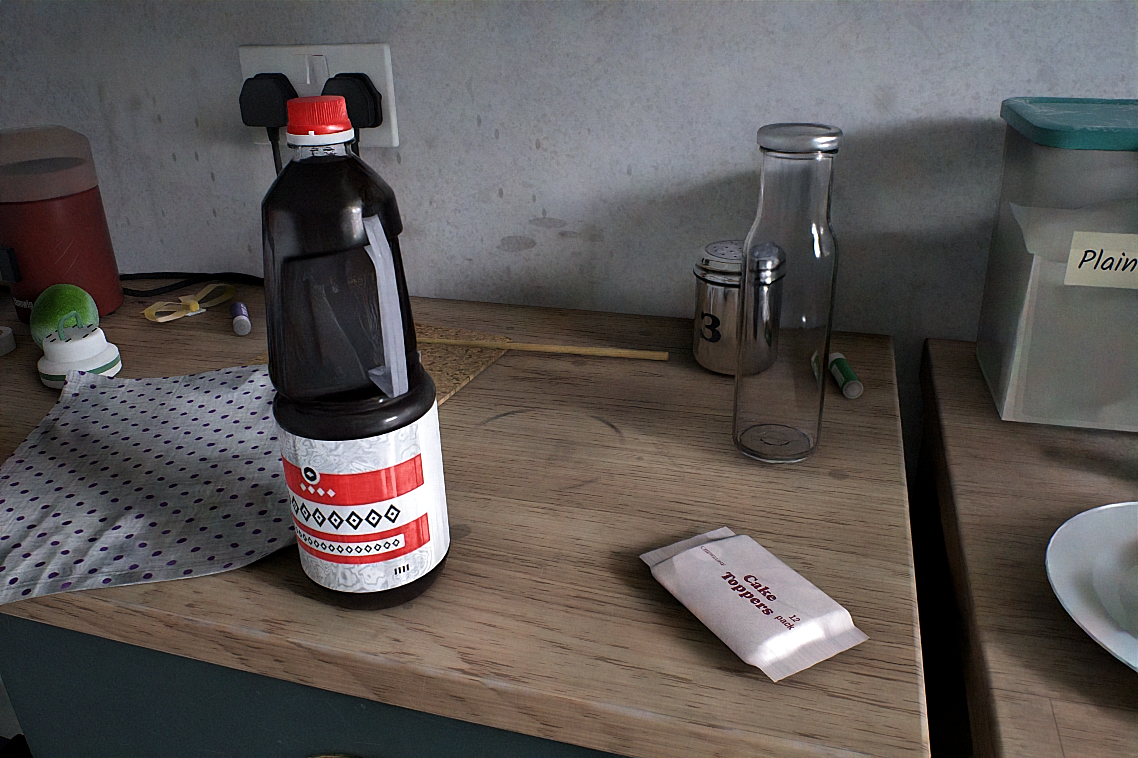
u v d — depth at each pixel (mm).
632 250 747
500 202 764
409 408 381
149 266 905
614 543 458
